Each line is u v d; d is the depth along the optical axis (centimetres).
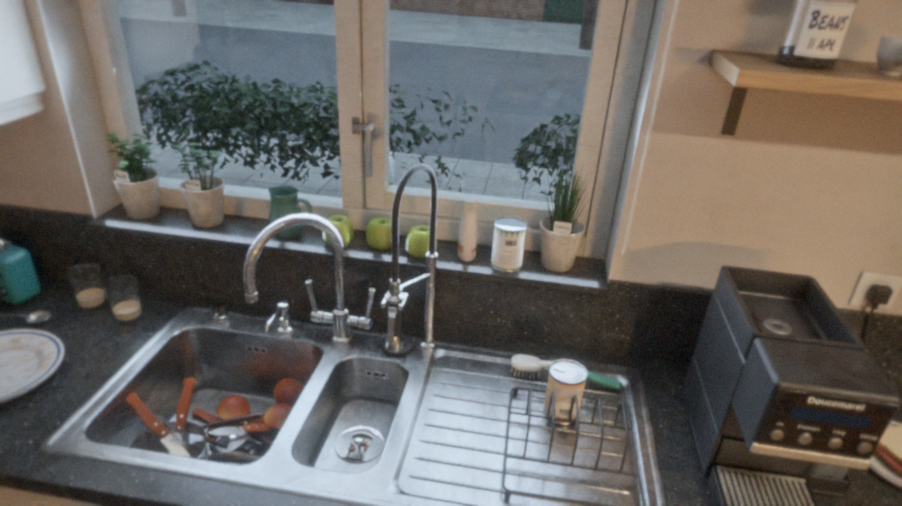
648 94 117.5
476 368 138.6
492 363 140.6
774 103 114.7
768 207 124.3
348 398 143.2
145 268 155.8
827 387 86.6
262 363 148.1
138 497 102.6
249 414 140.2
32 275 148.8
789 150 118.3
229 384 152.9
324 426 132.3
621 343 143.8
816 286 112.5
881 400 85.6
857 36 107.3
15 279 144.9
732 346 106.0
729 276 114.0
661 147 122.0
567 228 134.9
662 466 115.2
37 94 136.7
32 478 104.9
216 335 146.4
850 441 89.5
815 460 92.2
